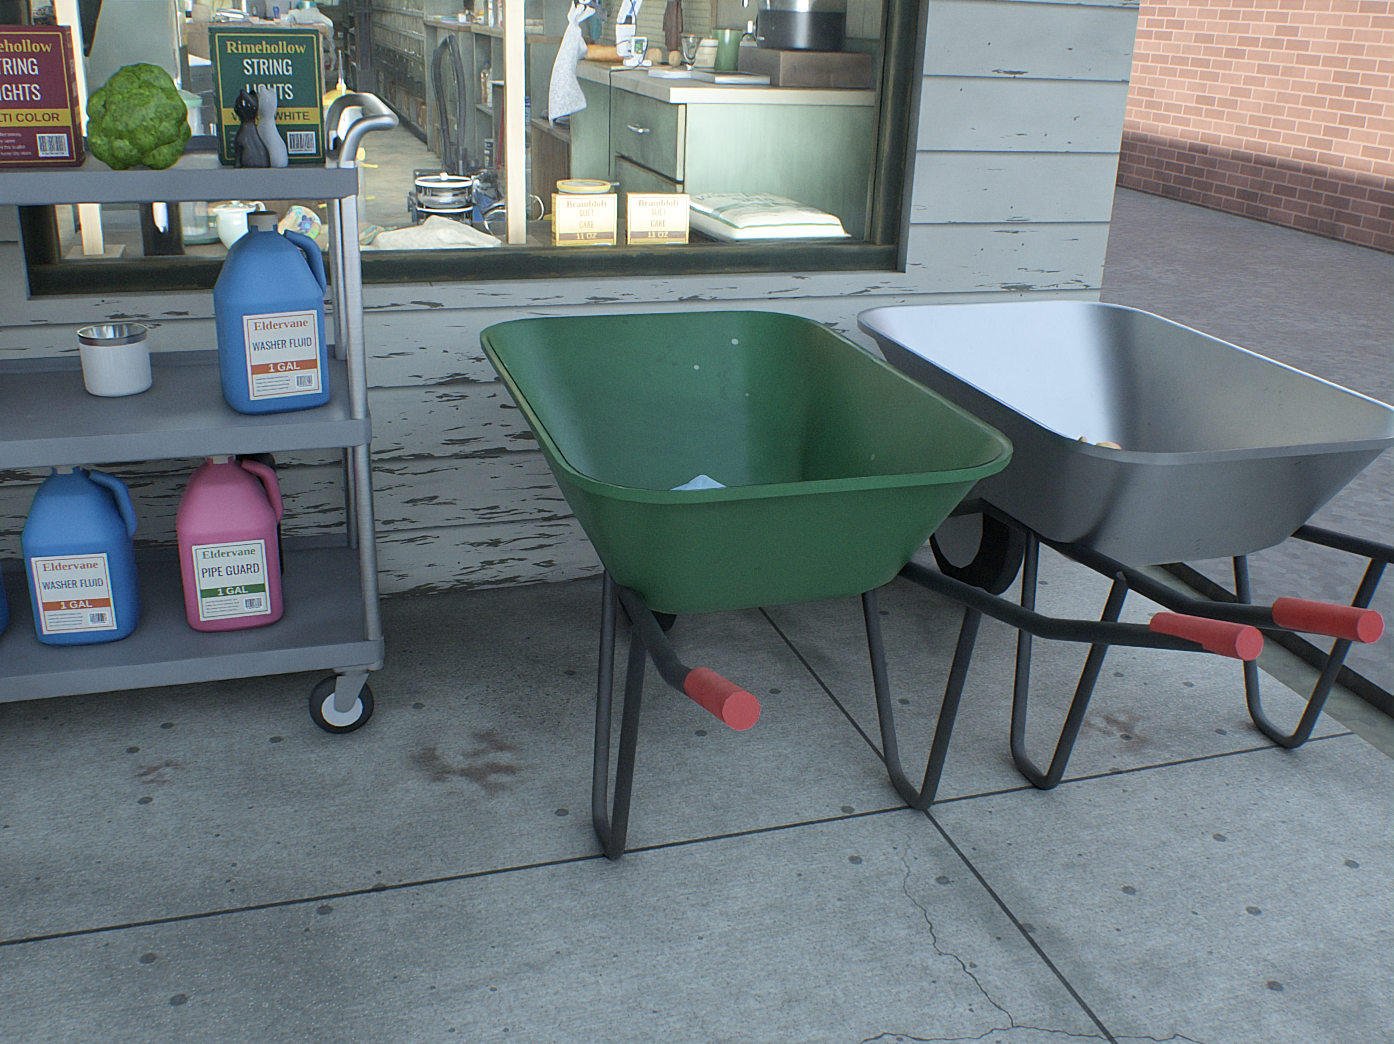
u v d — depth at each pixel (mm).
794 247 2572
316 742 2042
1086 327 2529
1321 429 2041
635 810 1904
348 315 1813
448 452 2469
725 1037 1489
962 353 2437
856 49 3423
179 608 2120
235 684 2201
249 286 1874
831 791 1968
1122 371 2470
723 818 1893
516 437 2498
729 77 3276
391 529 2489
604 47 4158
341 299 2208
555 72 4050
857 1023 1517
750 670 2315
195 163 1913
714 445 2221
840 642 2429
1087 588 2694
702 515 1561
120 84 1746
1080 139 2629
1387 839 1890
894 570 1779
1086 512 1842
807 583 1738
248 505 2000
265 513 2018
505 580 2598
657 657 1451
